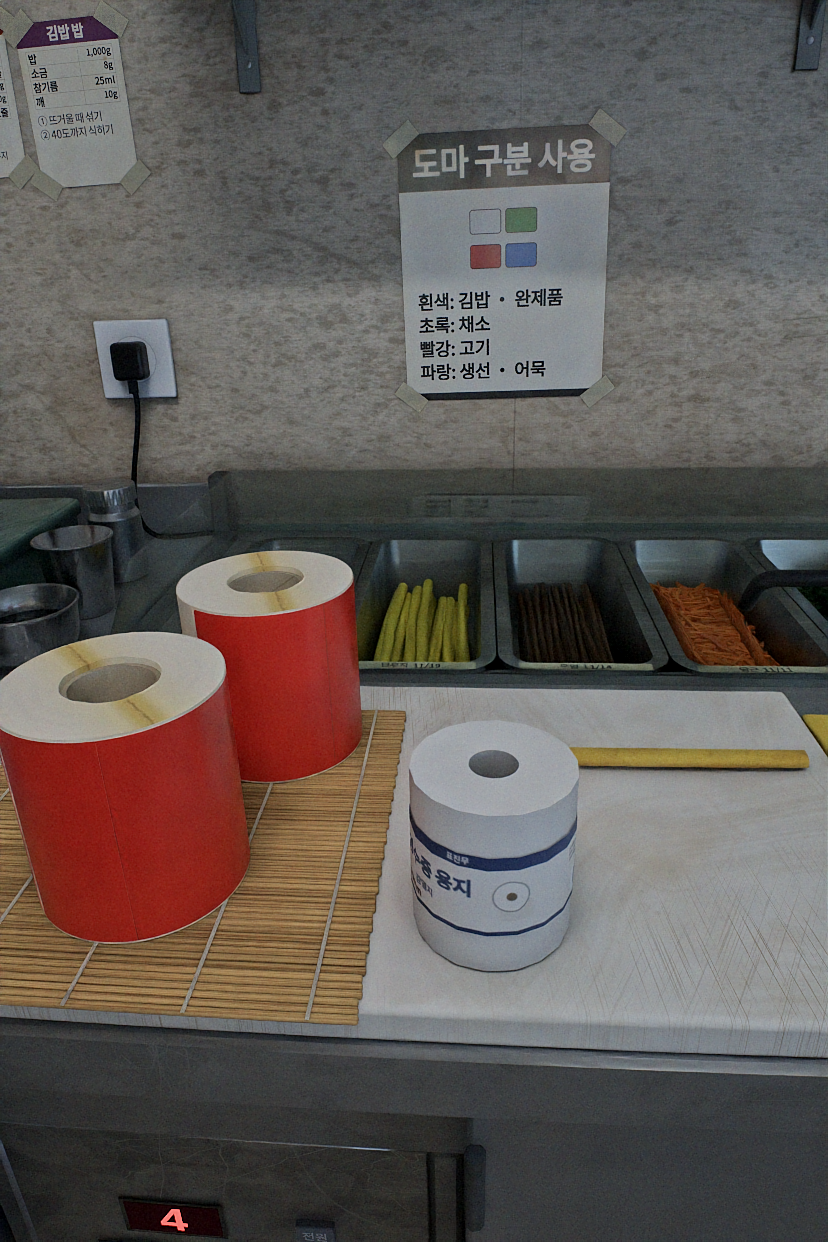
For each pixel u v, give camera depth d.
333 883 0.387
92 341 0.907
